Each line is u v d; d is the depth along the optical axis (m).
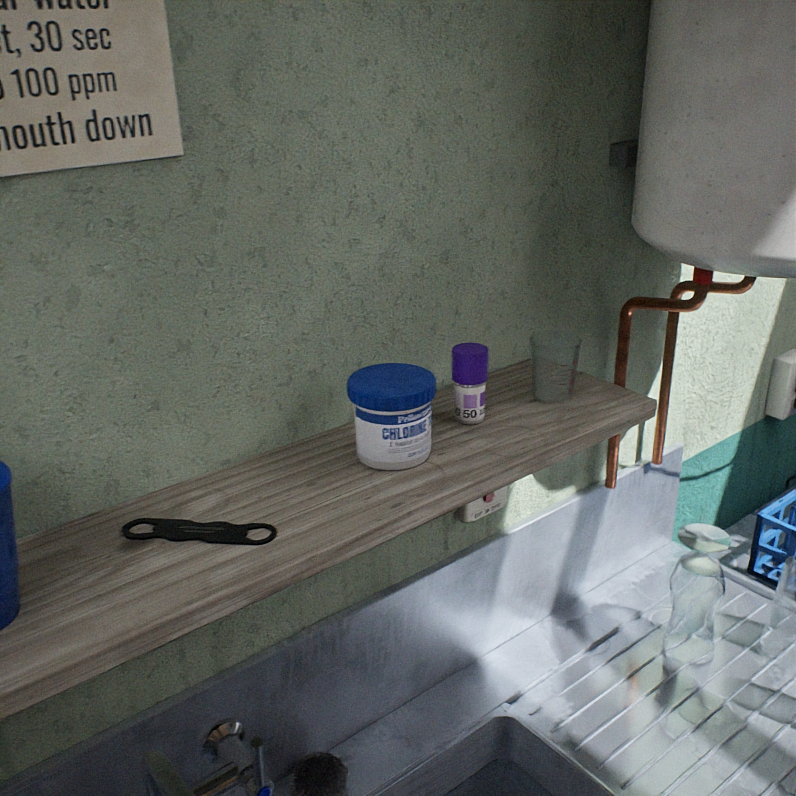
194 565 0.730
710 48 0.899
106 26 0.684
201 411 0.858
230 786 0.933
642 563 1.487
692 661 1.272
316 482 0.856
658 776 1.082
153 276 0.781
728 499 1.677
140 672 0.911
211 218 0.799
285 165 0.831
